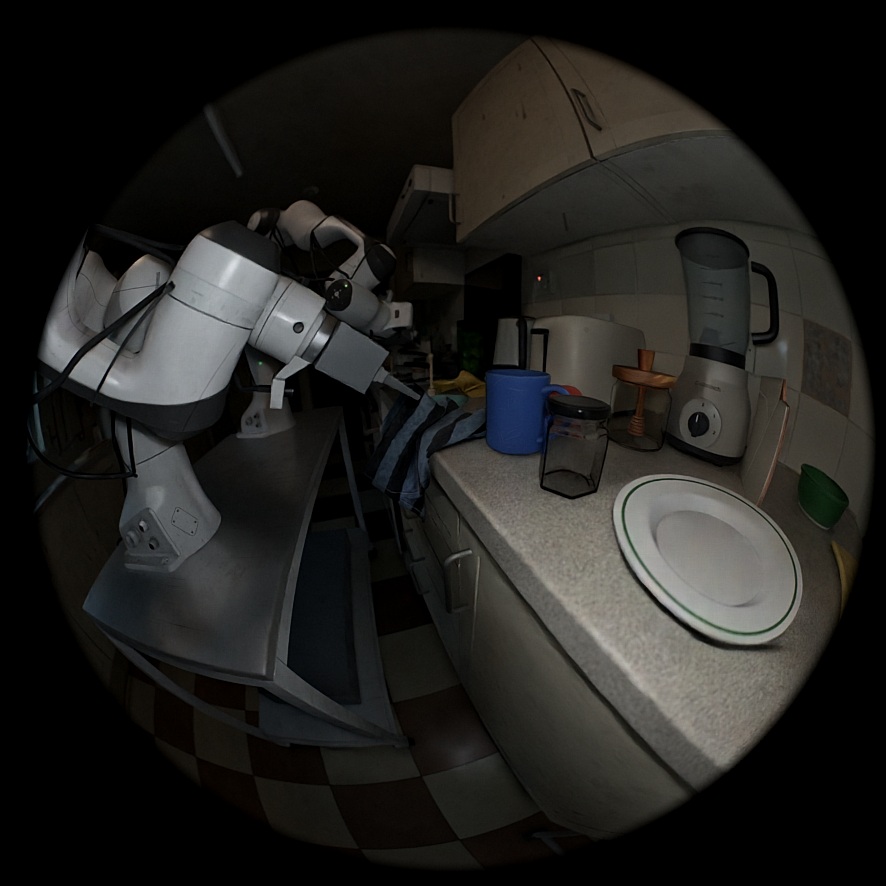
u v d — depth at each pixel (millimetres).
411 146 814
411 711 562
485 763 369
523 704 221
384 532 1483
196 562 203
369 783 269
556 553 159
